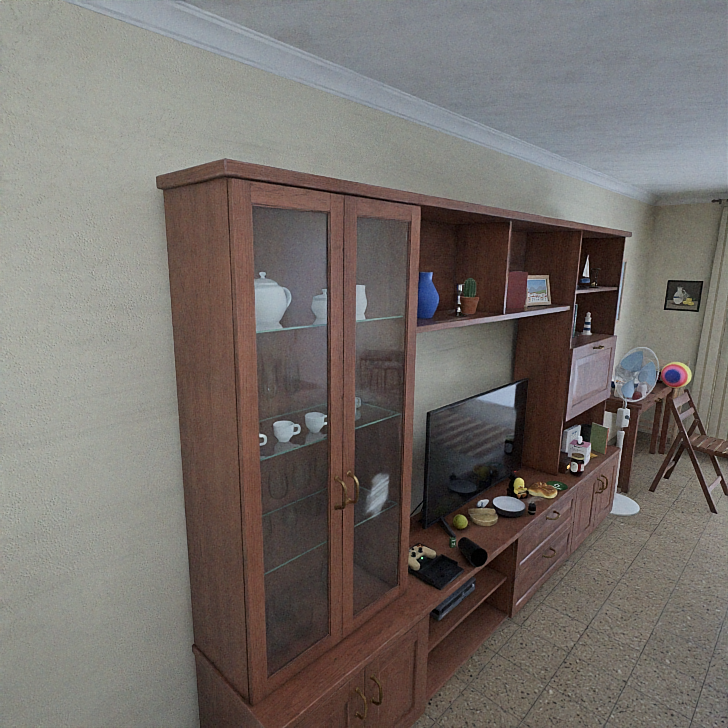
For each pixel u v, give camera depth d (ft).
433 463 7.259
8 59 3.582
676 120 7.407
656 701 6.812
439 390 8.414
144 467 4.806
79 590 4.533
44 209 3.883
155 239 4.547
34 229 3.856
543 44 4.915
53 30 3.750
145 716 5.237
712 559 10.142
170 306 4.748
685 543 10.716
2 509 3.989
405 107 6.597
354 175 6.228
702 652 7.690
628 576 9.550
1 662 4.155
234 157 4.995
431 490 7.333
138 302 4.522
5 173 3.671
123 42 4.107
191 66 4.543
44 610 4.339
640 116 7.233
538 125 7.769
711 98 6.422
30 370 3.982
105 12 3.964
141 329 4.580
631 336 16.382
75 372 4.227
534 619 8.358
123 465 4.652
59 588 4.403
